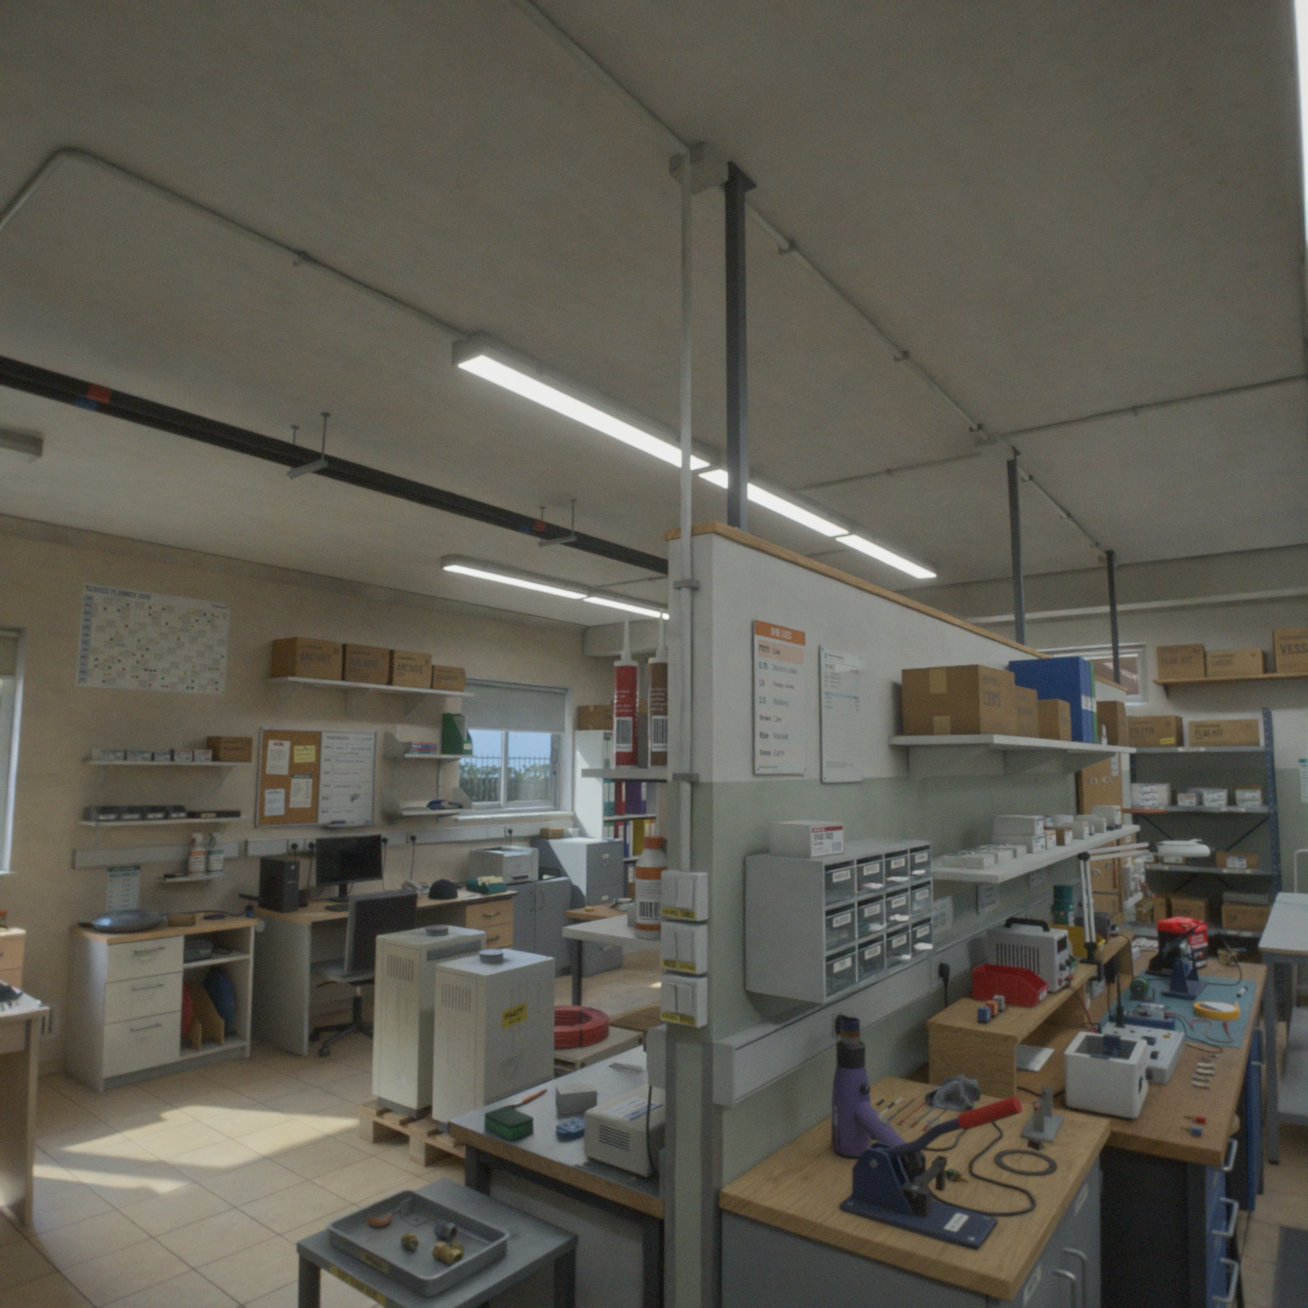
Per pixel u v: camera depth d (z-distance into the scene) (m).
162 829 4.967
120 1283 2.606
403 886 5.998
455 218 1.989
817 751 1.910
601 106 1.639
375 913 4.938
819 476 3.798
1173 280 2.202
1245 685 6.197
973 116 1.649
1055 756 2.904
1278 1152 3.430
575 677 7.867
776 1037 1.618
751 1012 1.630
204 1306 2.516
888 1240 1.325
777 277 2.236
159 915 4.560
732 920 1.600
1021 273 2.194
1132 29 1.425
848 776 2.008
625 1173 1.657
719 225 2.017
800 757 1.833
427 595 6.513
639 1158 1.643
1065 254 2.104
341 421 3.196
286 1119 3.952
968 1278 1.239
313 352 2.649
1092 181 1.828
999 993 2.251
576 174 1.838
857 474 3.767
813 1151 1.651
